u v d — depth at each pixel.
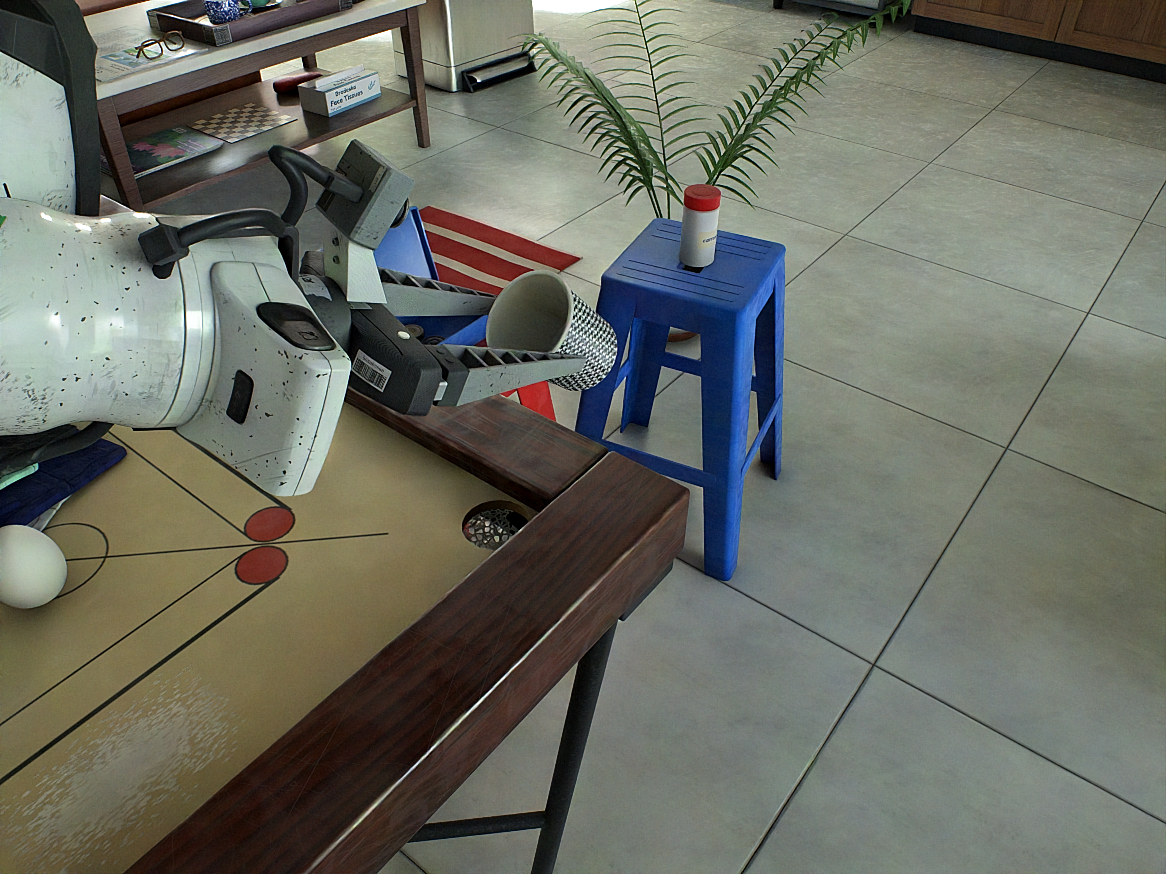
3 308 0.284
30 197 0.351
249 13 2.162
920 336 1.890
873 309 1.973
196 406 0.349
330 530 0.561
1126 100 3.070
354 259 0.391
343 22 2.246
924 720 1.175
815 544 1.423
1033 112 2.957
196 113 2.512
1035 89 3.141
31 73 0.333
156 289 0.322
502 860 1.032
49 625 0.502
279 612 0.511
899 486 1.528
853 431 1.643
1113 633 1.284
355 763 0.418
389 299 0.475
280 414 0.331
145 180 2.156
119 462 0.611
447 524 0.566
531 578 0.508
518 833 1.057
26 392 0.298
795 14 3.878
